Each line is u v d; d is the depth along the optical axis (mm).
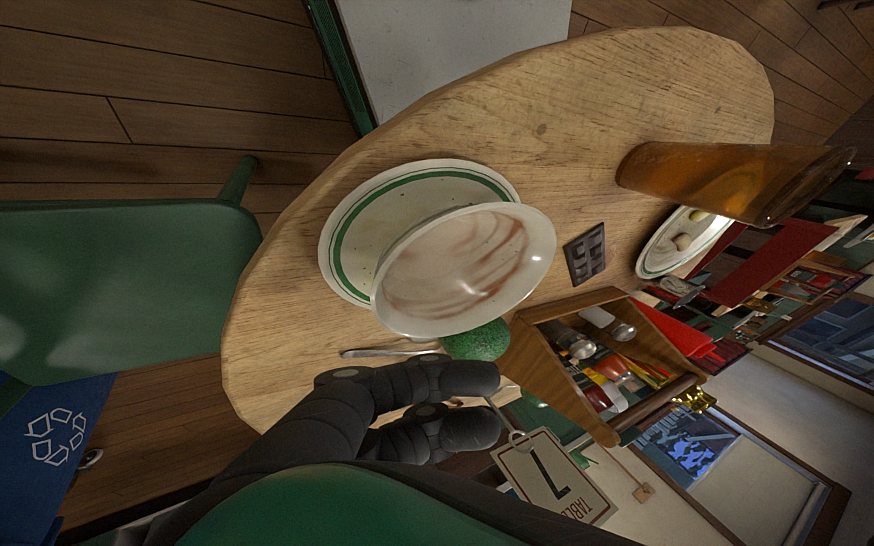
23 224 314
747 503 2320
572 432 2160
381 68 482
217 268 442
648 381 541
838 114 2150
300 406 77
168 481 1534
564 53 177
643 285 555
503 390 654
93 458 1109
